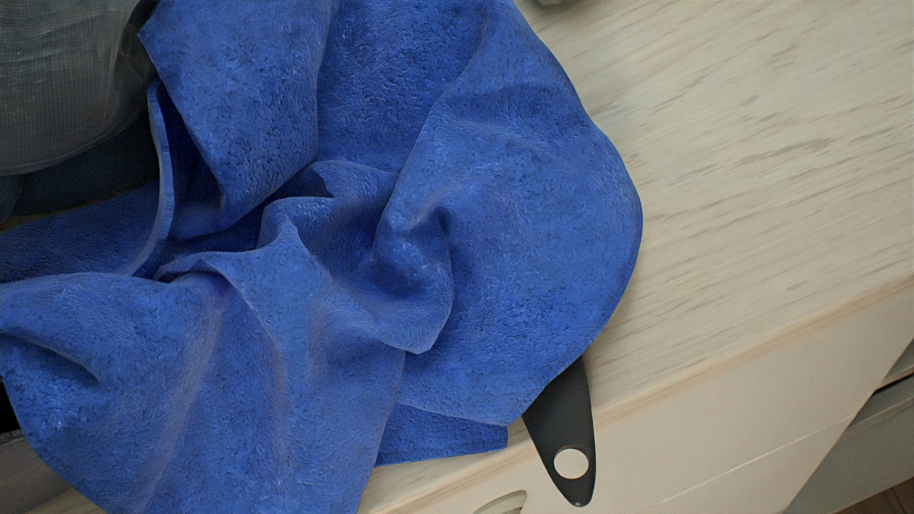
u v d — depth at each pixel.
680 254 0.677
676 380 0.666
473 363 0.650
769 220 0.681
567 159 0.661
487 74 0.659
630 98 0.694
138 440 0.598
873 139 0.689
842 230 0.680
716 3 0.705
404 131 0.683
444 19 0.683
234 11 0.648
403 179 0.652
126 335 0.592
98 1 0.604
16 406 0.588
